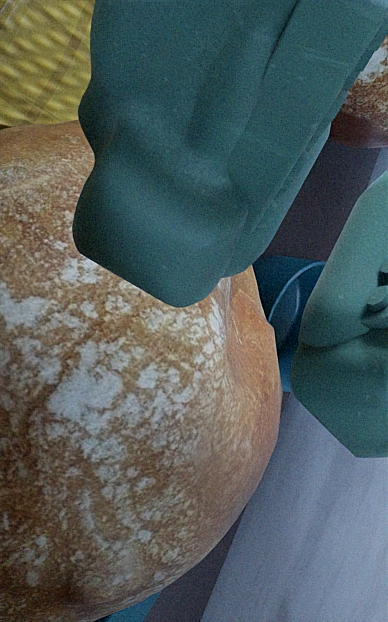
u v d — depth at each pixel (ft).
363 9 0.164
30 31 0.543
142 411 0.389
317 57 0.180
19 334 0.371
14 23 0.528
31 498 0.375
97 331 0.381
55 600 0.410
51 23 0.558
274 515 0.850
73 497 0.380
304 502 0.838
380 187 0.294
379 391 0.248
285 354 0.815
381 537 0.775
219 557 0.823
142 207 0.229
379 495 0.797
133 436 0.389
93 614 0.465
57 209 0.396
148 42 0.207
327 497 0.827
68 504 0.380
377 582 0.756
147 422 0.391
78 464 0.378
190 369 0.404
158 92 0.221
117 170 0.228
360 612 0.751
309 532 0.820
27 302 0.375
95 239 0.243
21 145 0.420
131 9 0.200
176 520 0.422
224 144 0.219
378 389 0.248
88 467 0.380
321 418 0.269
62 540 0.388
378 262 0.270
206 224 0.228
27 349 0.371
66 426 0.374
